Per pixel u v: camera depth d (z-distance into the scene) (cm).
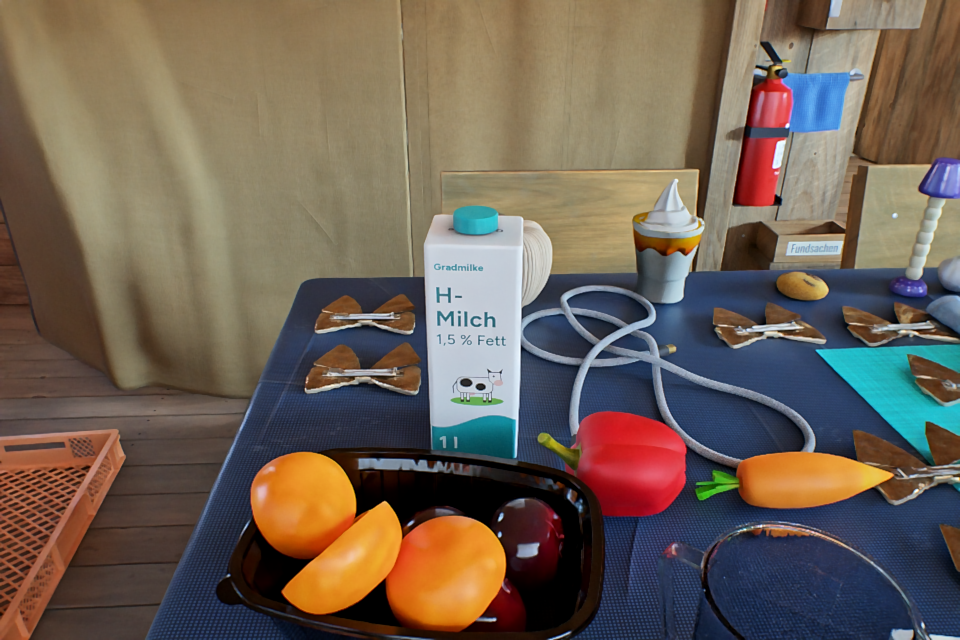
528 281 79.3
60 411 201.4
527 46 166.0
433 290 52.8
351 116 172.5
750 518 53.5
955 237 109.6
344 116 172.6
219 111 171.9
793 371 72.6
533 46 165.8
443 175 102.5
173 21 163.3
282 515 43.5
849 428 63.8
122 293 180.7
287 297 191.8
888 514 53.9
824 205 199.8
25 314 256.0
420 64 166.9
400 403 67.1
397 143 175.1
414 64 166.7
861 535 52.0
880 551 50.6
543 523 44.4
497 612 39.9
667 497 51.2
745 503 54.9
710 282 92.0
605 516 53.6
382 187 180.3
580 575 42.4
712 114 176.0
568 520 47.9
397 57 165.9
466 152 177.2
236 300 188.8
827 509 54.4
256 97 170.8
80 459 179.4
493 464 49.7
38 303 197.1
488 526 46.1
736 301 87.4
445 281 52.4
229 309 188.7
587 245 106.3
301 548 44.0
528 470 49.1
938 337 78.3
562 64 168.4
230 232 183.1
